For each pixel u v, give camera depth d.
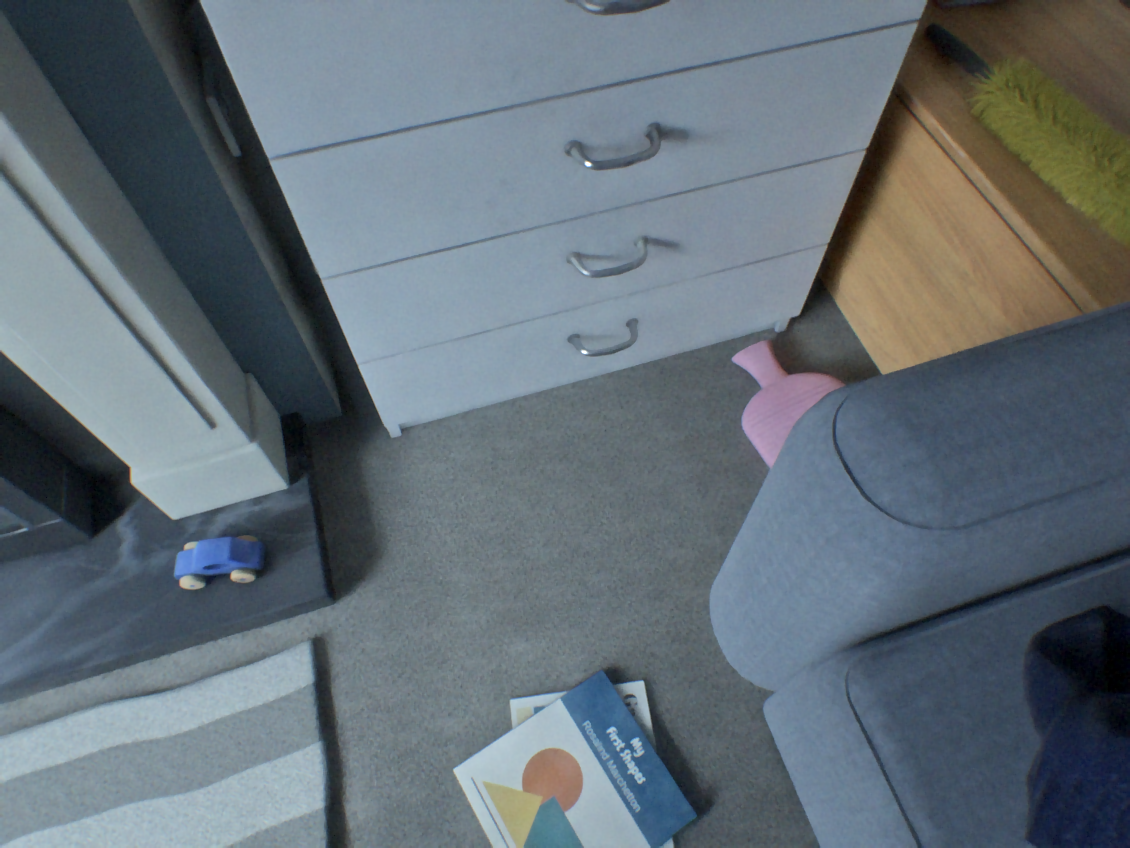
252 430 1.070
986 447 0.547
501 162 0.832
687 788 0.987
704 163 0.929
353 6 0.645
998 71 0.949
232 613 1.066
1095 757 0.500
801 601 0.678
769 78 0.849
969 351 0.614
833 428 0.581
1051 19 1.091
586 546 1.162
